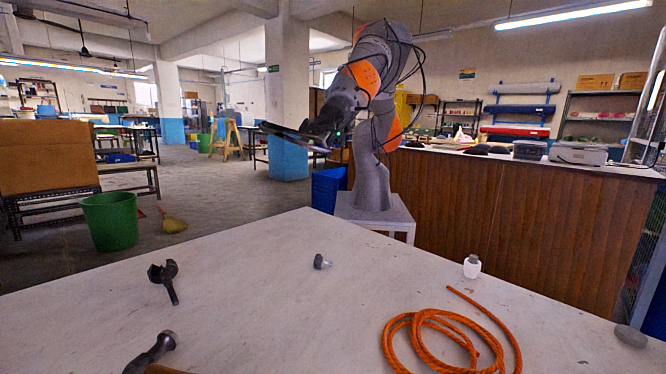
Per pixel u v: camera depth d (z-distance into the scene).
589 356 0.446
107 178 4.284
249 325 0.482
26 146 2.174
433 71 5.970
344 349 0.440
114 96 10.548
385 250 0.775
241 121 6.797
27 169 2.202
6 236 2.292
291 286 0.596
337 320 0.502
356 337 0.465
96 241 2.071
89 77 9.919
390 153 2.220
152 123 11.660
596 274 1.460
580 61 4.355
